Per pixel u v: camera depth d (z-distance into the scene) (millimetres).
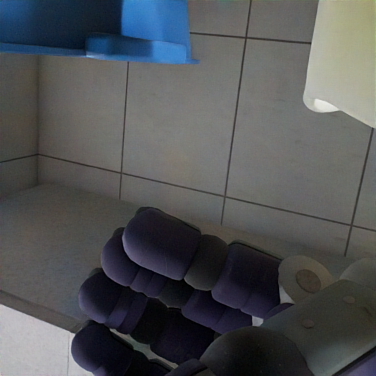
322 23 163
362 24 145
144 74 756
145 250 107
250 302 108
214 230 731
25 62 811
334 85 156
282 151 689
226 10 677
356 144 643
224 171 735
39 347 463
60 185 876
